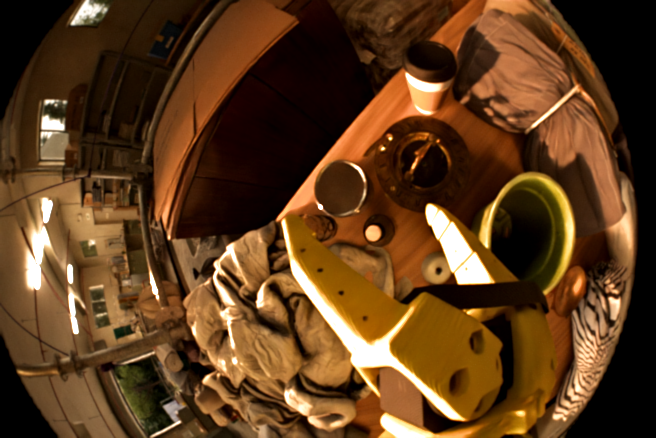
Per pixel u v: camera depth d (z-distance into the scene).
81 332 2.067
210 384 0.319
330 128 0.626
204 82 0.332
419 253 0.233
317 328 0.231
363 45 0.428
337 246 0.286
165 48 1.063
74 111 0.658
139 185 0.837
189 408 1.724
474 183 0.183
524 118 0.092
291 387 0.247
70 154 0.919
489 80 0.105
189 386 0.711
